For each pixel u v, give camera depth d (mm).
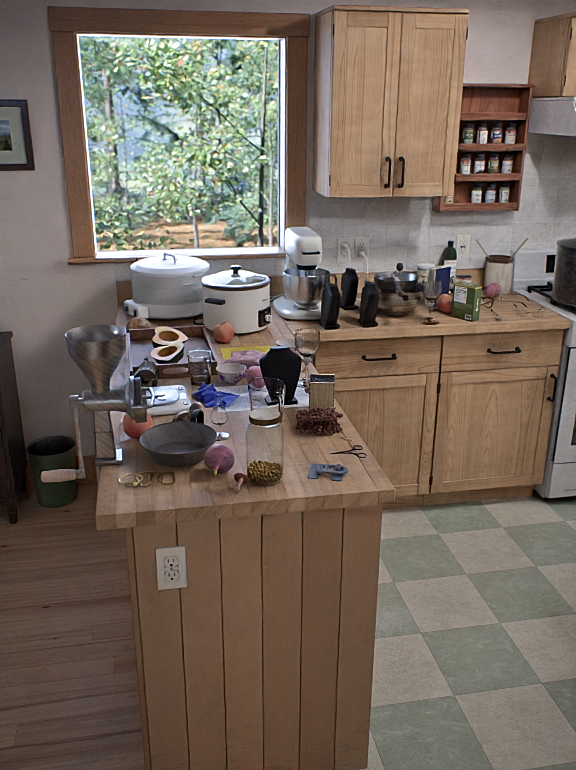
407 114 3054
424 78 3023
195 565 1769
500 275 3565
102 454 1887
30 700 2346
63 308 3389
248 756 2013
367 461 1912
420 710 2317
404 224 3545
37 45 3000
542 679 2446
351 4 3165
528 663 2515
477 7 3265
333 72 2943
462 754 2161
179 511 1688
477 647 2588
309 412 2083
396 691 2392
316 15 3129
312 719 2009
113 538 3220
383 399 3189
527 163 3552
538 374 3282
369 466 1885
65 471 1895
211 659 1875
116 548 3148
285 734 2010
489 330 3122
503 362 3227
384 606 2796
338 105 2990
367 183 3130
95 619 2715
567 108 3117
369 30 2919
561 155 3569
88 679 2433
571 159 3586
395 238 3560
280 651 1907
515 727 2256
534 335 3209
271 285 3513
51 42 3006
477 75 3368
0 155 3101
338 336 3004
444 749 2178
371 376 3142
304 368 2579
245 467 1876
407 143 3096
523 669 2488
